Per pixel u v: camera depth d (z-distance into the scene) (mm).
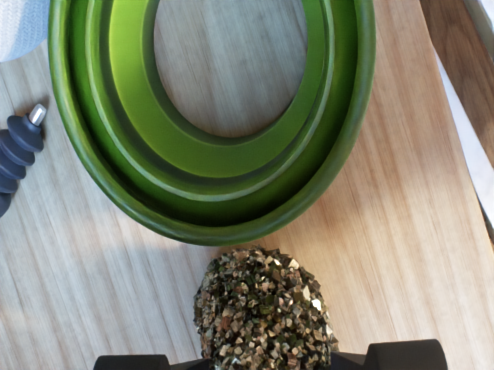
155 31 321
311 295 307
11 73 331
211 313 285
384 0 309
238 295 283
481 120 1172
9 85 332
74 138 263
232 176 280
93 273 341
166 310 340
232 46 319
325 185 255
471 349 327
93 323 345
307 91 285
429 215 320
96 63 264
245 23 317
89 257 340
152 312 341
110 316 343
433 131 315
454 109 1039
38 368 351
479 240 319
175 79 324
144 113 293
